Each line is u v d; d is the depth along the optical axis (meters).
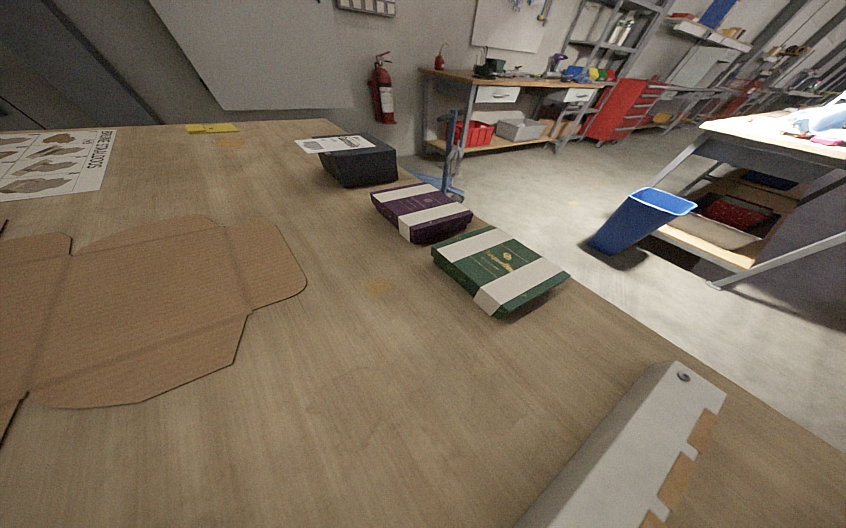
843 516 0.156
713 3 3.042
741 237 1.315
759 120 1.059
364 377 0.192
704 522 0.148
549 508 0.135
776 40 5.219
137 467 0.143
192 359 0.189
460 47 1.970
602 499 0.132
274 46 1.267
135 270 0.247
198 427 0.159
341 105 1.651
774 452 0.179
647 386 0.190
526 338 0.232
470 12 1.809
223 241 0.291
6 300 0.211
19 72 1.082
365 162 0.396
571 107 2.870
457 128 2.241
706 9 3.192
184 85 1.365
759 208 1.371
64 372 0.174
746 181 2.384
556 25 2.257
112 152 0.440
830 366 1.096
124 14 1.102
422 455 0.159
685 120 5.059
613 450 0.149
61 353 0.183
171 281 0.241
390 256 0.300
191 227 0.304
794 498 0.160
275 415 0.168
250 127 0.611
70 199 0.327
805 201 2.058
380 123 2.129
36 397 0.162
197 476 0.143
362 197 0.402
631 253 1.614
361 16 1.517
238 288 0.242
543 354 0.221
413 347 0.214
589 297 0.279
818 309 1.372
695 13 3.141
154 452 0.149
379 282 0.267
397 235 0.334
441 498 0.145
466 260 0.256
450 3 1.701
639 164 3.106
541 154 3.042
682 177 2.878
